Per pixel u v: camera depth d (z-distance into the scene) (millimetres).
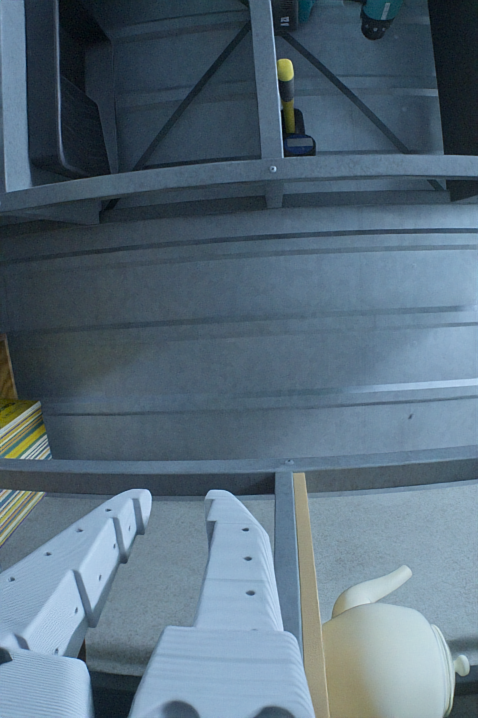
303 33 900
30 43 611
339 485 450
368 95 921
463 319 998
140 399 1098
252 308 1040
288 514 371
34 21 602
